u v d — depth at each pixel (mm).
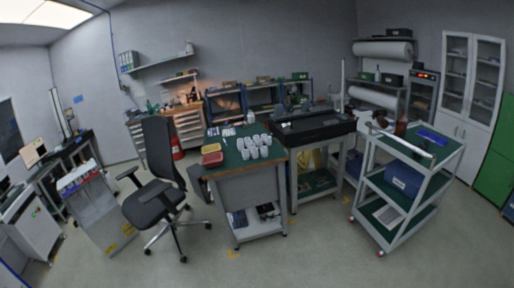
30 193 761
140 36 2137
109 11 1705
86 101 2179
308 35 2946
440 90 1573
